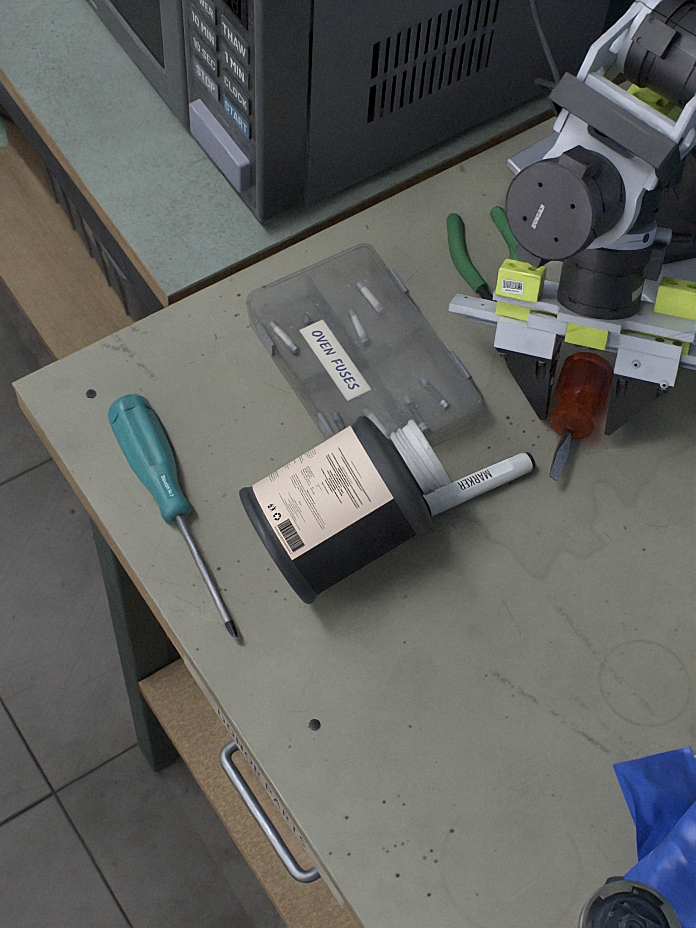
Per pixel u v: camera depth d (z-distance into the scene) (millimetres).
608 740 1018
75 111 1323
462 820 986
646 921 867
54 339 1865
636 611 1066
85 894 1743
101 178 1287
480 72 1262
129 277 1377
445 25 1185
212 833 1784
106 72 1347
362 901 957
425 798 992
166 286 1235
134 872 1757
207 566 1068
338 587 1064
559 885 968
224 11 1107
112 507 1087
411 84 1251
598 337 1045
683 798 990
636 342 1049
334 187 1268
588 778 1004
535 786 999
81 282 1909
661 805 984
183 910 1738
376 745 1008
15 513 1980
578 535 1093
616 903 869
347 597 1061
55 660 1881
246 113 1159
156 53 1286
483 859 974
